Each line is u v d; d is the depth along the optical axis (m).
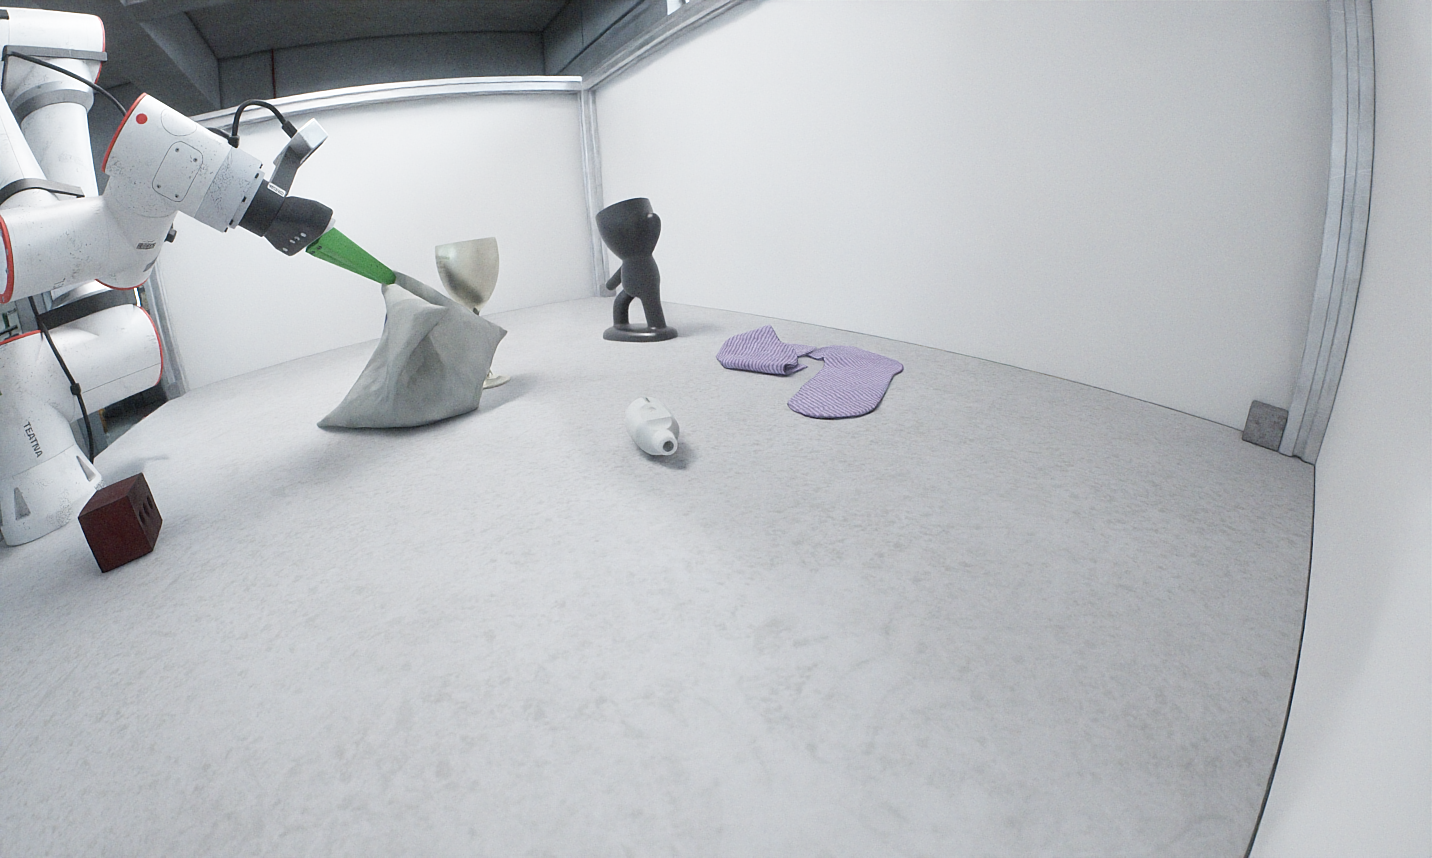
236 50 2.842
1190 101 0.363
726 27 0.853
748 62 0.844
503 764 0.176
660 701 0.205
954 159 0.616
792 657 0.224
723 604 0.259
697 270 1.176
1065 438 0.424
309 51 3.299
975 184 0.606
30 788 0.115
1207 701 0.167
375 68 3.698
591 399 0.582
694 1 0.840
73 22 0.267
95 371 0.404
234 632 0.235
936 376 0.607
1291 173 0.310
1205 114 0.356
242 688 0.199
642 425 0.412
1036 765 0.160
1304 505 0.288
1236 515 0.288
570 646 0.235
